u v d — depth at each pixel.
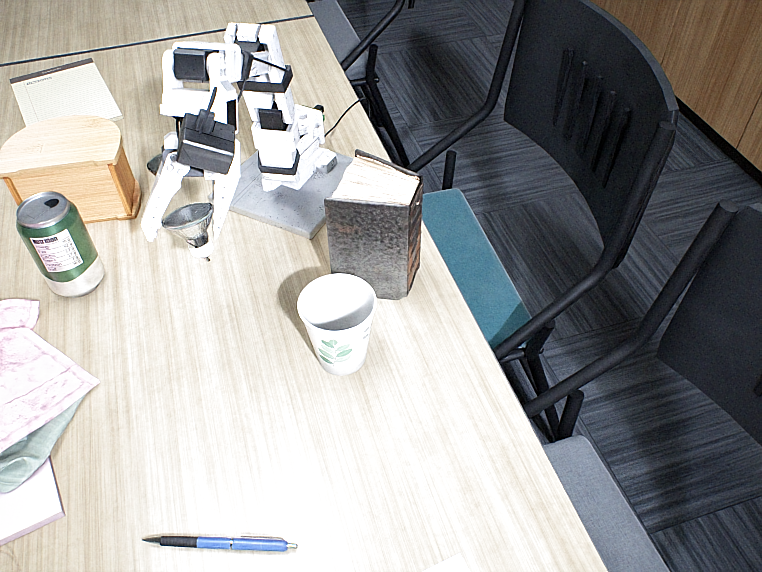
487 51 2.669
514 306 1.157
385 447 0.676
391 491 0.644
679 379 1.608
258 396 0.720
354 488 0.647
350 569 0.596
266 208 0.906
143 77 1.164
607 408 1.558
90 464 0.669
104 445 0.683
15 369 0.728
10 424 0.678
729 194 2.059
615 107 1.016
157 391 0.726
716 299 0.804
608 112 1.015
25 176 0.843
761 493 1.412
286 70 0.767
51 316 0.801
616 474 1.447
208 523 0.626
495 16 2.867
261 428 0.693
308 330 0.686
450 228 1.292
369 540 0.613
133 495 0.646
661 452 1.480
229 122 0.604
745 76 1.941
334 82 1.142
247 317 0.794
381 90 2.491
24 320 0.791
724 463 1.459
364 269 0.775
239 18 1.305
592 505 0.915
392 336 0.771
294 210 0.902
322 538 0.615
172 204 0.935
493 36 2.750
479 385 0.724
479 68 2.583
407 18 2.869
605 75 1.032
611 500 0.919
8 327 0.784
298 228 0.879
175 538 0.608
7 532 0.614
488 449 0.672
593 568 0.593
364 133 1.040
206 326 0.786
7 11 1.344
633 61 0.957
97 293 0.825
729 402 0.847
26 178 0.845
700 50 2.089
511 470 0.657
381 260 0.760
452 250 1.252
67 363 0.747
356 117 1.070
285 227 0.889
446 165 1.361
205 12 1.325
